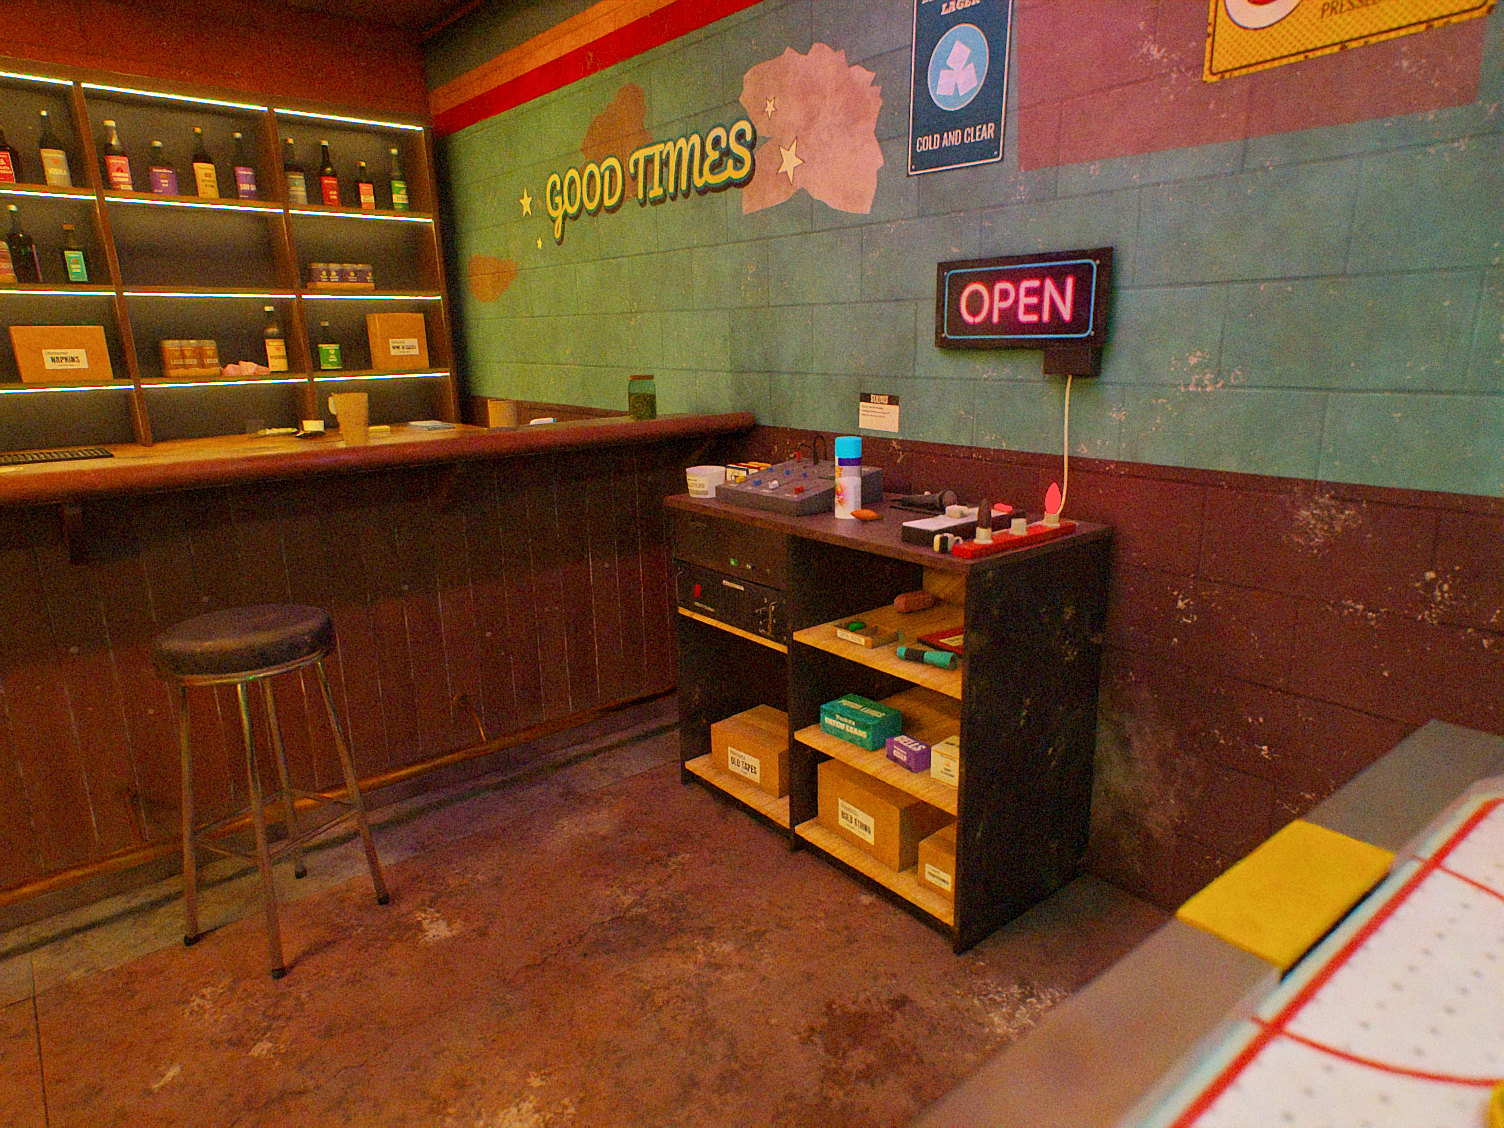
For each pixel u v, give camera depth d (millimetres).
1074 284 2105
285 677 2547
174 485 2088
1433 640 1722
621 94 3370
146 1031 1929
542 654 3030
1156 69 1924
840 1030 1875
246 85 4144
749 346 3061
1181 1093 732
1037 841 2213
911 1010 1925
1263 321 1847
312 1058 1841
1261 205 1816
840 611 2443
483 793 2861
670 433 2880
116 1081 1806
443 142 4577
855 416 2743
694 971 2052
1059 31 2068
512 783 2919
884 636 2232
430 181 4419
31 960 2162
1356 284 1718
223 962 2128
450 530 2761
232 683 1938
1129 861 2289
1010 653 2002
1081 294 2097
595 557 3090
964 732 1956
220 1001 2006
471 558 2818
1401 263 1662
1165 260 1972
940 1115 687
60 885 2151
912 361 2541
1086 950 2099
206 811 2486
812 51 2632
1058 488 2260
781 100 2757
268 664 1965
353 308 4556
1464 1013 815
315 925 2248
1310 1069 755
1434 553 1697
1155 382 2032
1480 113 1551
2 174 3607
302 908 2315
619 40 3324
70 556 2156
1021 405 2300
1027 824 2171
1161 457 2050
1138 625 2160
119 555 2263
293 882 2426
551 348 4102
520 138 3989
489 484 2812
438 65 4469
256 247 4259
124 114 3891
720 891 2338
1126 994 806
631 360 3623
